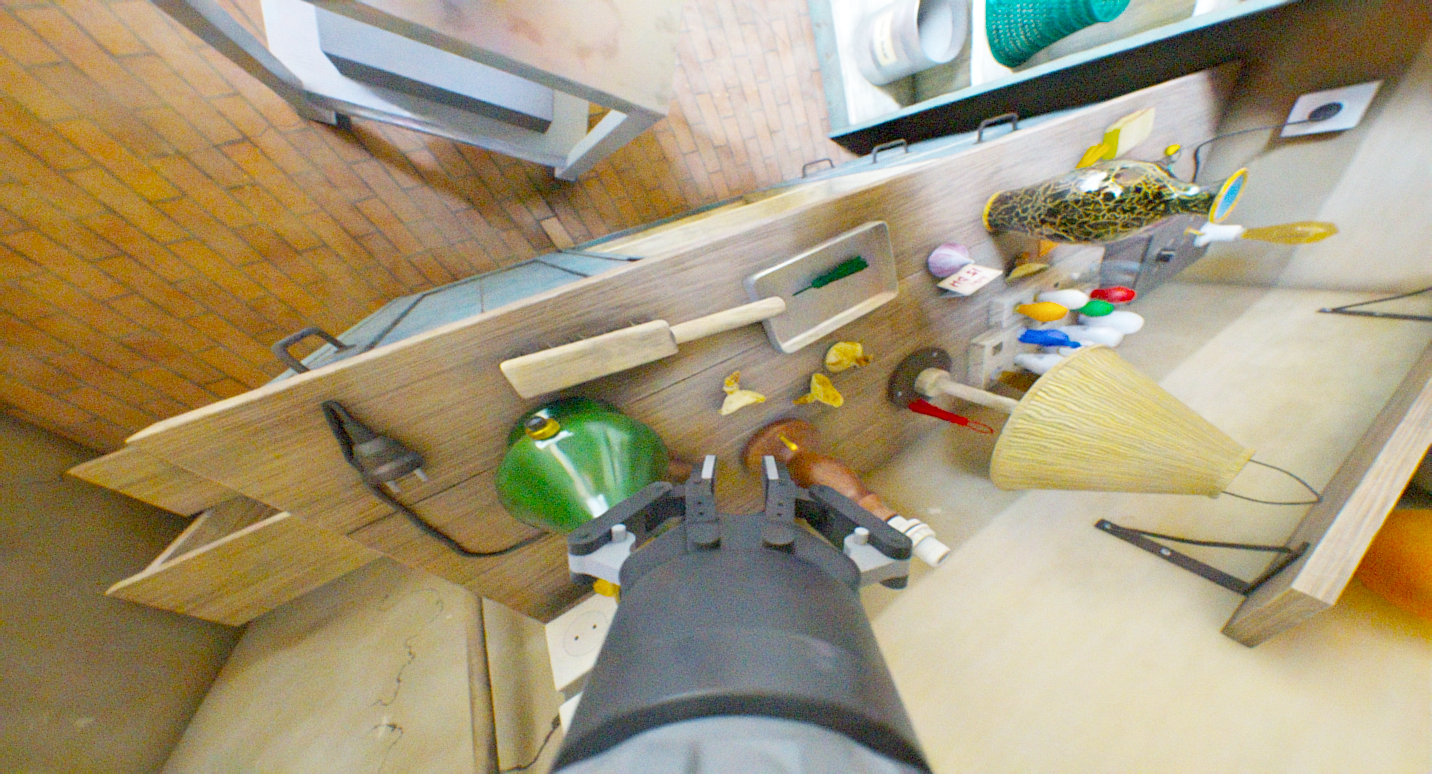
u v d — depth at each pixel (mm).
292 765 537
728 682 70
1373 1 647
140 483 699
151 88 647
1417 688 356
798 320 475
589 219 1054
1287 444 589
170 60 645
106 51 614
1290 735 350
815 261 449
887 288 523
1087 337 772
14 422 716
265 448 278
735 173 1198
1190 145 815
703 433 483
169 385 803
